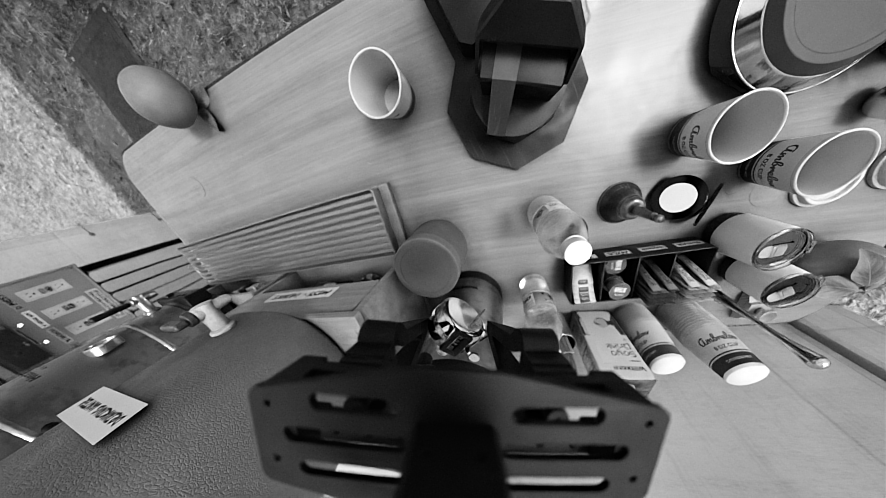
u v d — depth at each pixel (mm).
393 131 364
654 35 245
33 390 270
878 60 213
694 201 301
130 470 141
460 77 299
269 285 530
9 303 614
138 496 136
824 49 186
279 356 254
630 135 307
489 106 234
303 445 68
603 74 275
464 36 244
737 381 312
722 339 333
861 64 218
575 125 314
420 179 402
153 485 143
